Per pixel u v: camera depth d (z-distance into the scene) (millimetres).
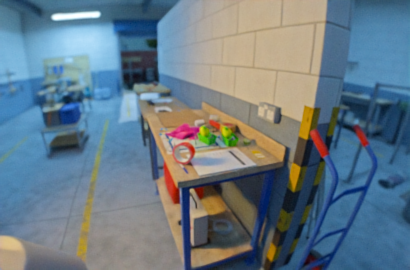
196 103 2307
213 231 1465
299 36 825
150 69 12104
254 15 1093
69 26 6325
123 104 6557
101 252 1437
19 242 412
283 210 1093
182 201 927
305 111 869
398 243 1404
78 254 1390
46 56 6411
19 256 375
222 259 1241
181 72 2725
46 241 1457
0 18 4315
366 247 1426
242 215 1587
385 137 4009
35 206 1842
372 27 3798
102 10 6529
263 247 1327
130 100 7199
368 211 1844
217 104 1771
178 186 855
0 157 2821
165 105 2672
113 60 7404
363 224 1680
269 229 1244
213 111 1791
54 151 3115
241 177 1006
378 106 3602
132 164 2797
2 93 4481
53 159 2847
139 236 1626
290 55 901
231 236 1418
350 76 4657
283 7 872
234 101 1485
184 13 2293
